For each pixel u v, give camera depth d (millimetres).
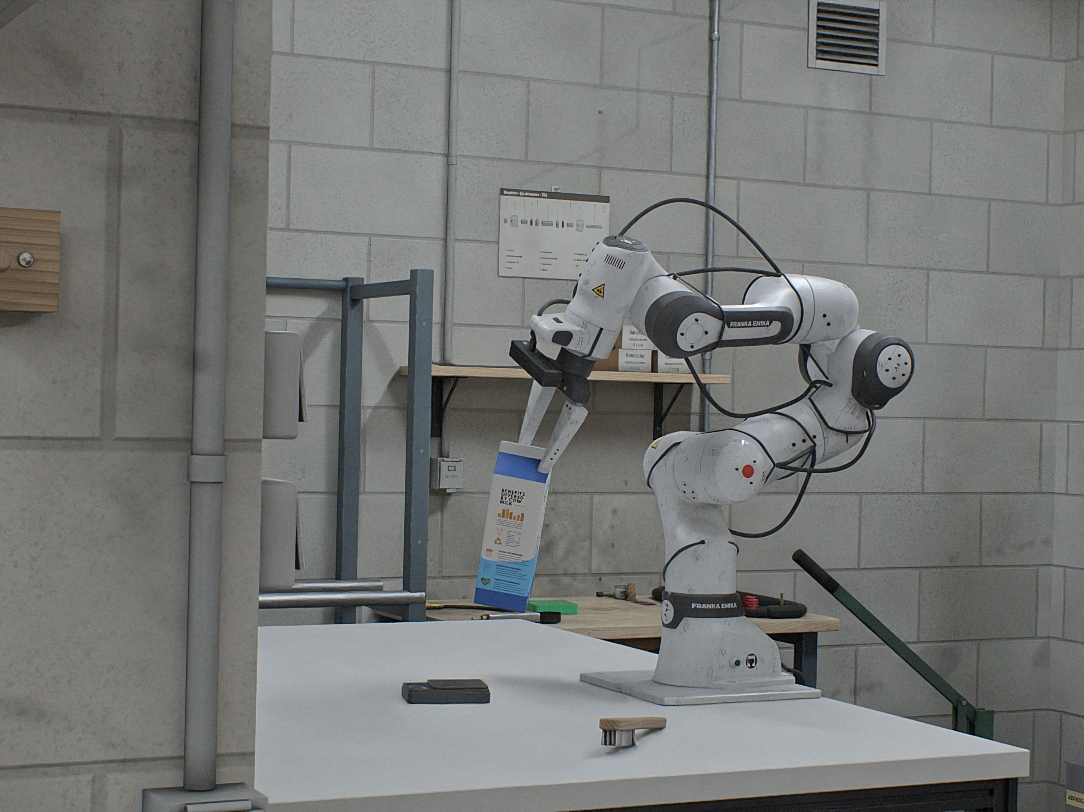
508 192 4842
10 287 1186
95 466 1245
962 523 5463
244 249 1285
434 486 4739
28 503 1227
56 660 1236
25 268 1189
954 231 5437
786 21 5191
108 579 1249
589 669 3347
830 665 5279
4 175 1218
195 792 1253
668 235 5045
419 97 4741
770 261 3147
